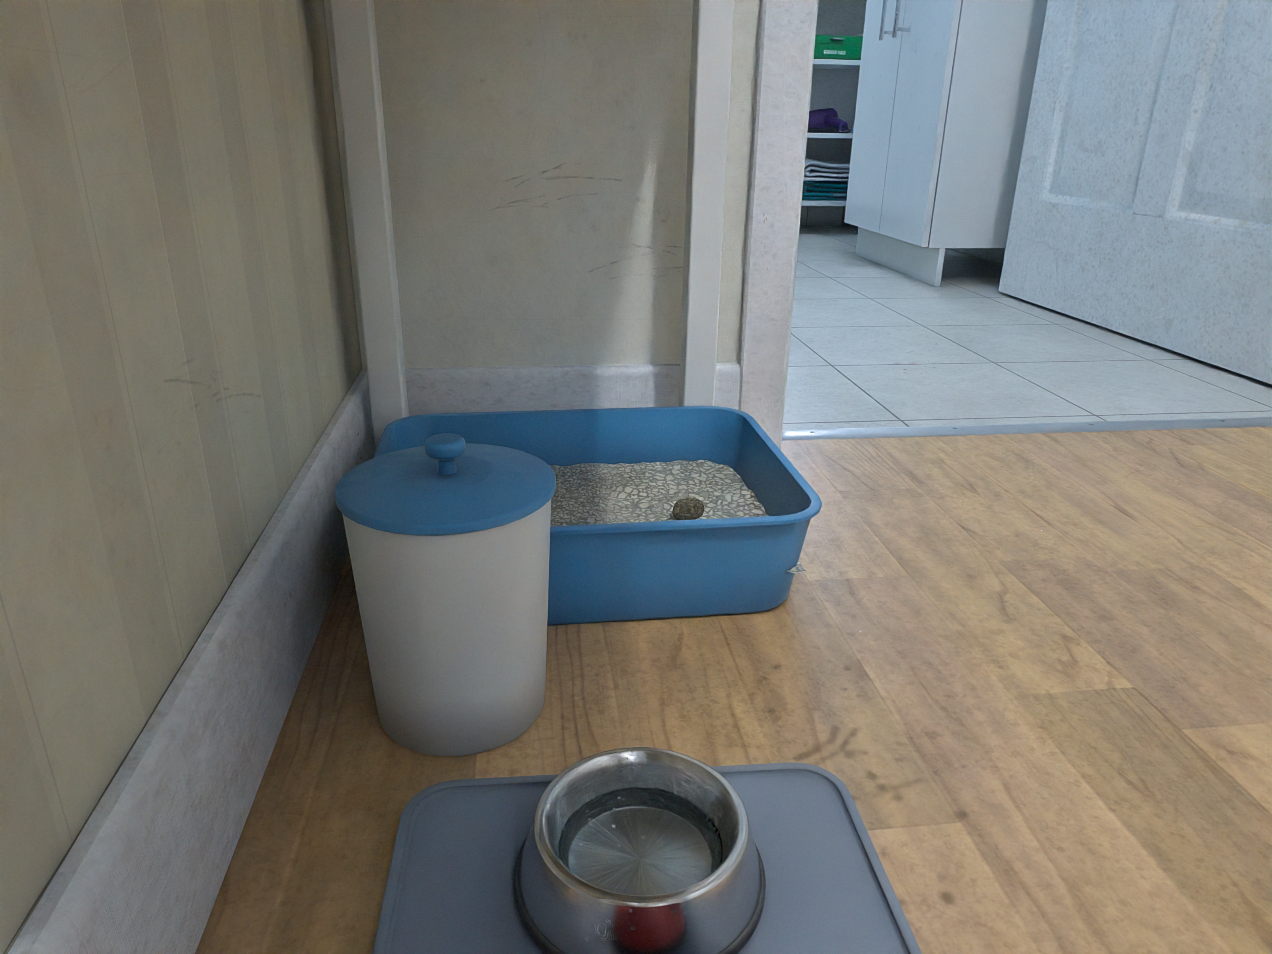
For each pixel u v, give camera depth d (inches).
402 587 21.17
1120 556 34.88
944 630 29.58
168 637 18.23
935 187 87.66
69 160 14.84
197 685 18.60
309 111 32.19
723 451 39.18
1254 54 57.85
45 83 14.16
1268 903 19.38
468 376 41.31
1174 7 64.67
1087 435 48.44
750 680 26.76
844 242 123.79
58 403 14.24
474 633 21.84
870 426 49.25
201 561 20.19
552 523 33.09
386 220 35.16
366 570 21.60
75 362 14.82
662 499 35.46
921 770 23.17
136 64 17.59
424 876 19.53
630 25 37.02
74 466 14.67
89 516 15.12
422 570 20.87
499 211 39.16
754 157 39.14
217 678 19.63
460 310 40.57
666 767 20.69
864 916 18.74
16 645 12.86
